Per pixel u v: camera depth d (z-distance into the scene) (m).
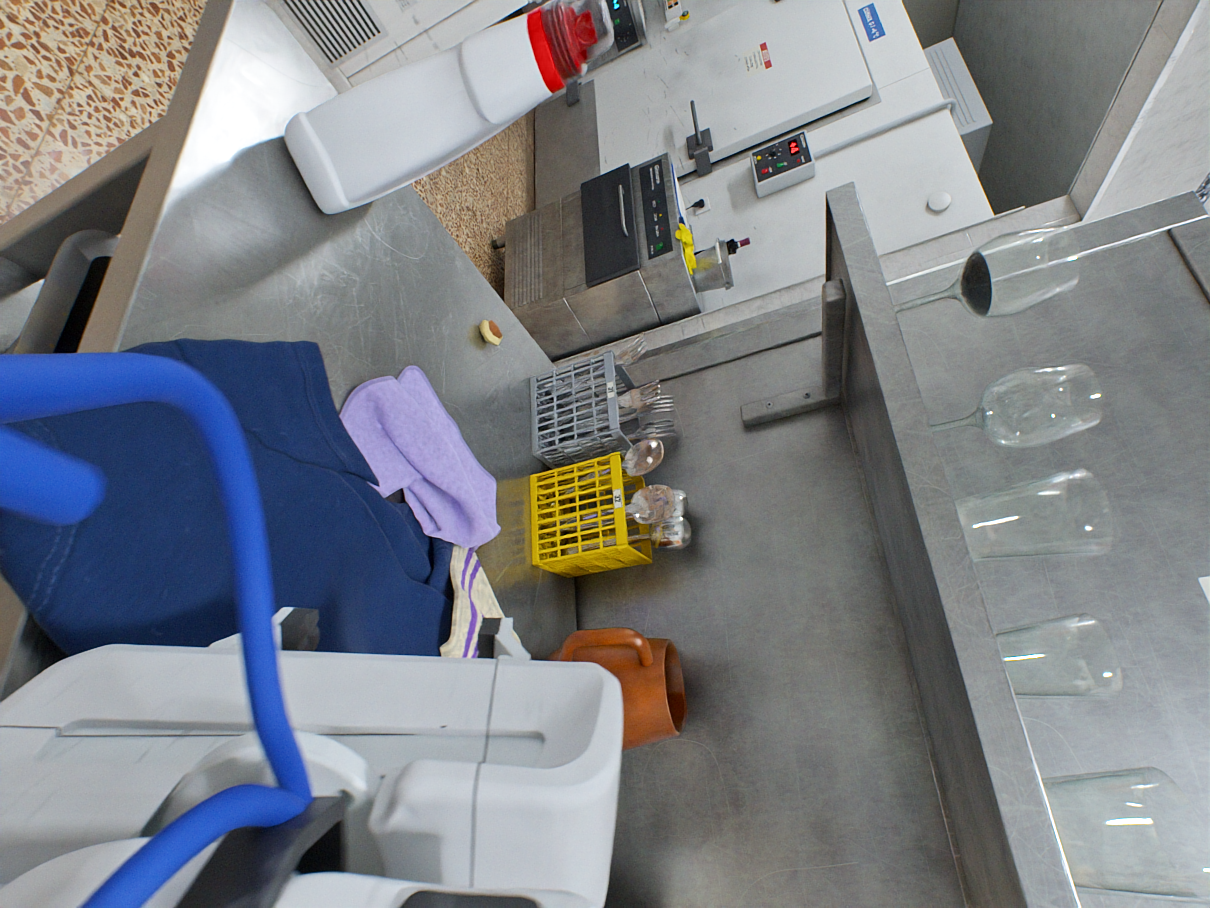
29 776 0.135
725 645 0.693
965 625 0.391
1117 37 2.619
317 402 0.393
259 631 0.100
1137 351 0.625
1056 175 3.304
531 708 0.178
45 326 0.414
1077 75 2.950
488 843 0.135
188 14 1.290
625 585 0.772
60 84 1.008
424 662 0.195
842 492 0.699
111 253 0.467
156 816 0.135
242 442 0.095
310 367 0.391
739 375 0.811
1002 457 0.642
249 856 0.092
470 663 0.197
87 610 0.234
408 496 0.464
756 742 0.644
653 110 3.184
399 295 0.515
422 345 0.536
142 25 1.178
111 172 0.461
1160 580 0.551
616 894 0.648
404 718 0.168
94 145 1.044
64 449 0.248
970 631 0.389
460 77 0.378
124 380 0.065
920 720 0.588
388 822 0.132
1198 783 0.495
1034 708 0.557
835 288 0.551
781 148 2.719
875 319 0.493
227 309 0.343
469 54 0.370
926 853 0.552
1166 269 0.641
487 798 0.133
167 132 0.352
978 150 3.101
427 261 0.572
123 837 0.126
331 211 0.422
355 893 0.098
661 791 0.666
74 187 0.485
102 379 0.061
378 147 0.391
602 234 2.303
